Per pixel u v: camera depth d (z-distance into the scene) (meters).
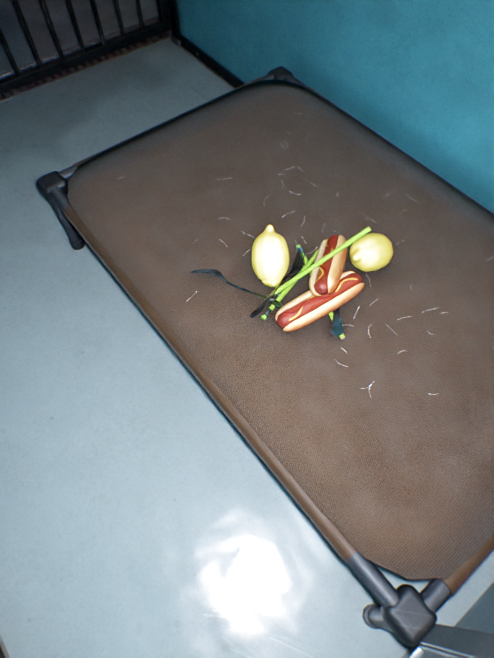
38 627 0.656
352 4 0.864
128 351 0.884
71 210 0.815
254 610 0.668
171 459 0.779
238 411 0.625
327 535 0.551
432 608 0.511
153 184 0.853
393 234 0.796
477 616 0.626
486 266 0.759
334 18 0.914
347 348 0.681
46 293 0.952
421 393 0.643
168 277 0.742
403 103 0.891
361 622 0.661
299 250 0.767
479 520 0.556
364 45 0.891
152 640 0.649
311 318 0.675
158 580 0.687
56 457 0.779
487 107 0.762
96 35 1.465
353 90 0.974
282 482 0.587
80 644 0.646
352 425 0.618
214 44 1.292
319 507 0.562
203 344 0.679
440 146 0.875
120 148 0.901
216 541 0.714
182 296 0.724
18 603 0.671
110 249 0.770
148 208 0.822
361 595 0.678
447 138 0.854
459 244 0.783
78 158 1.166
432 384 0.651
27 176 1.131
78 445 0.790
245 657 0.639
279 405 0.631
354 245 0.715
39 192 1.103
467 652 0.471
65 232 1.038
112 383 0.850
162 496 0.748
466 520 0.556
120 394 0.838
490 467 0.589
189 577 0.689
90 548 0.708
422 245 0.783
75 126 1.231
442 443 0.606
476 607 0.655
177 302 0.717
